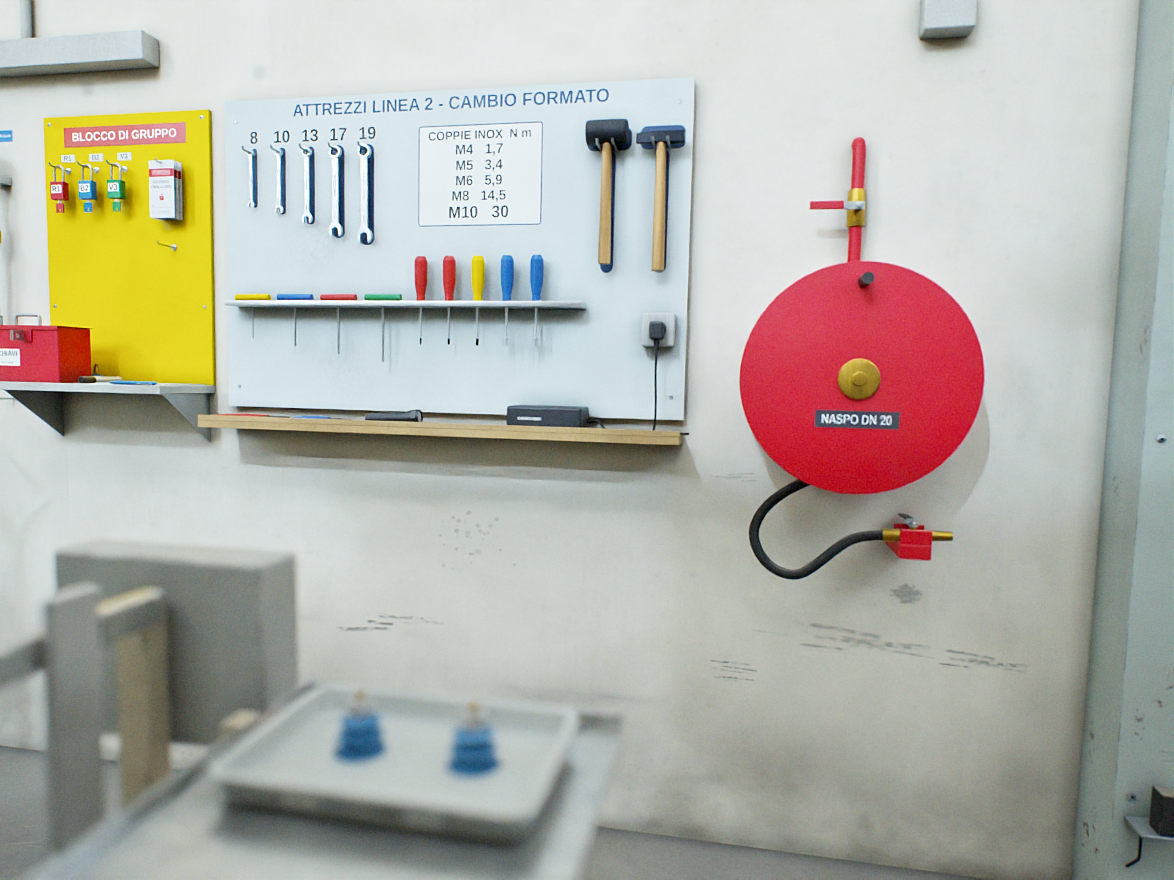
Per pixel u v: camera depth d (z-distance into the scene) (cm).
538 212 177.4
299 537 198.3
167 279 198.8
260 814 50.6
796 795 178.4
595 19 174.0
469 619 190.9
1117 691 151.5
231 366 195.7
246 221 191.9
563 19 175.4
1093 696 161.2
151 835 48.1
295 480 197.3
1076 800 166.7
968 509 166.5
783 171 168.7
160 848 46.8
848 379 151.7
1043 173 158.8
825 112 166.1
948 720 170.6
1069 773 166.6
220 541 202.9
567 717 61.1
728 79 169.5
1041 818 168.4
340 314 188.9
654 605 181.6
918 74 162.0
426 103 180.6
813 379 153.9
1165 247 142.5
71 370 189.8
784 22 166.3
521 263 179.1
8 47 197.3
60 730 54.0
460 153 180.0
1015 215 160.4
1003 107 159.3
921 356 149.6
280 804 50.5
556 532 184.9
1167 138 141.2
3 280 209.9
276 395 193.9
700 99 170.9
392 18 183.2
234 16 191.0
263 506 199.7
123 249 200.6
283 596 71.1
